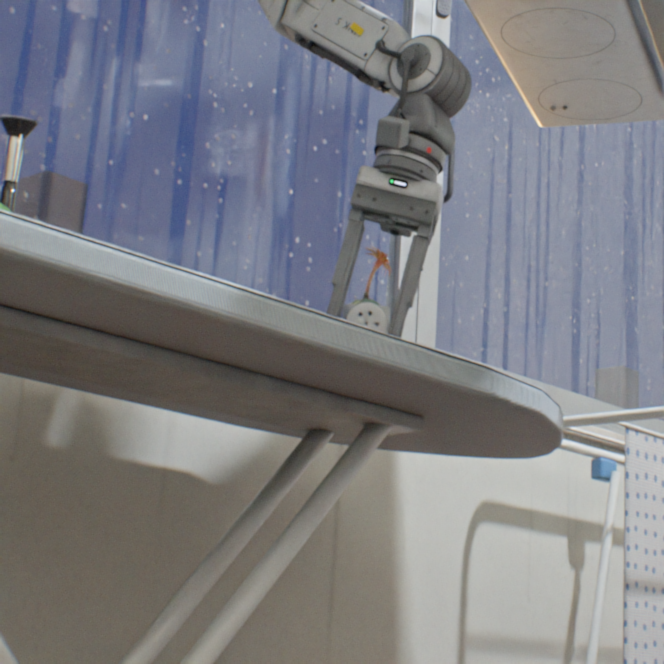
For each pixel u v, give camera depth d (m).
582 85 1.722
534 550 2.039
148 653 1.274
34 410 1.436
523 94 1.755
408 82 1.408
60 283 1.046
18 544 1.399
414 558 1.840
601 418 1.834
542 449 1.640
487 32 1.597
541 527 2.060
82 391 1.484
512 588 1.987
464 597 1.905
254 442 1.658
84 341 1.164
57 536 1.434
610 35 1.591
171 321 1.140
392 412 1.439
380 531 1.799
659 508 1.909
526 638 1.994
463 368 1.355
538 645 2.012
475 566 1.932
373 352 1.260
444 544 1.890
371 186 1.385
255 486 1.648
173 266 1.103
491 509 1.977
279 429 1.586
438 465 1.904
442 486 1.904
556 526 2.088
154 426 1.549
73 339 1.156
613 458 2.121
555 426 1.525
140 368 1.237
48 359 1.218
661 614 1.872
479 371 1.373
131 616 1.489
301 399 1.344
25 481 1.416
